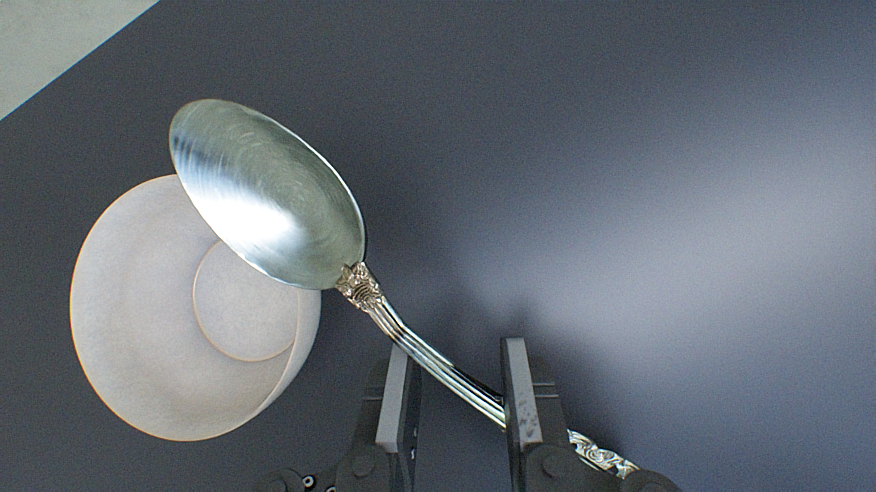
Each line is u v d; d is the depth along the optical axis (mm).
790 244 169
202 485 218
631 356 179
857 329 163
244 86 220
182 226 202
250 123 118
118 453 229
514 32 193
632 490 90
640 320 179
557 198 187
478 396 133
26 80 578
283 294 208
